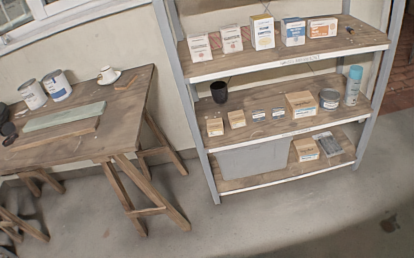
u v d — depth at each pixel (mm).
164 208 1013
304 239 1066
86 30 1002
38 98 989
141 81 992
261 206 1260
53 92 969
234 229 1180
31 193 1563
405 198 1086
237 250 1088
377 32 858
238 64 790
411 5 3216
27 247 1192
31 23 1042
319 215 1148
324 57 804
